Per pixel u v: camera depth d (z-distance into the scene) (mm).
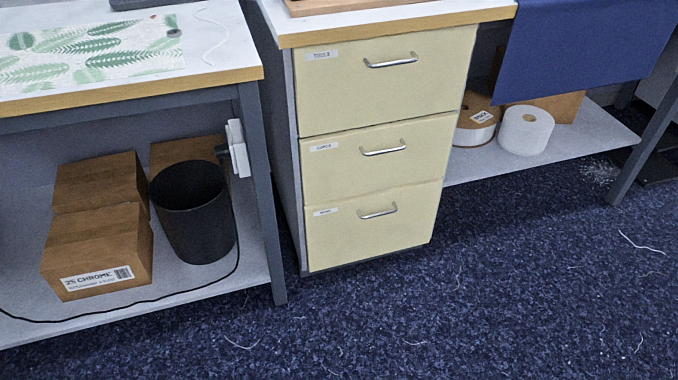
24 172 1572
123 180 1404
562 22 1021
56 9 1011
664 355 1325
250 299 1451
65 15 988
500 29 1787
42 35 913
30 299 1263
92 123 1529
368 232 1362
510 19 1035
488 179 1881
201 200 1432
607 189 1842
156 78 795
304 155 1081
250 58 852
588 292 1481
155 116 1583
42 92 759
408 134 1140
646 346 1345
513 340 1356
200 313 1413
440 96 1088
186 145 1535
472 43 1013
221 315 1408
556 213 1741
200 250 1301
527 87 1123
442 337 1361
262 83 1432
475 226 1689
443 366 1295
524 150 1476
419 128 1138
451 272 1535
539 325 1393
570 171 1922
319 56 917
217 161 1475
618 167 1944
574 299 1462
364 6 918
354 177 1184
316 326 1384
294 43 858
